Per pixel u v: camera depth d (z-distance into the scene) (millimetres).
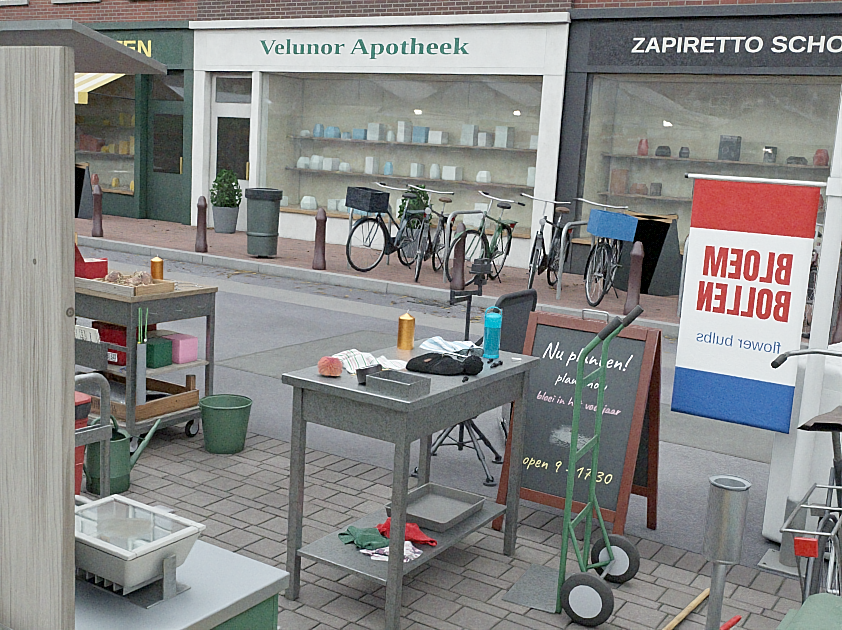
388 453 5373
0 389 1366
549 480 4270
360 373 3339
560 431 4270
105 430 2803
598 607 3472
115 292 4906
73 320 1292
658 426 4295
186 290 5173
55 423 1308
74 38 1246
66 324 1283
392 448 5467
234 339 8178
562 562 3566
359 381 3351
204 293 5283
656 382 4225
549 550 4183
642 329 4125
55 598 1351
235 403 5378
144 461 4997
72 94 1241
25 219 1293
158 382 5611
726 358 4226
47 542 1347
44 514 1343
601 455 4162
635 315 3674
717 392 4264
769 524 4377
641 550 4243
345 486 4817
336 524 4327
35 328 1308
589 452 4191
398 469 3250
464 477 5053
